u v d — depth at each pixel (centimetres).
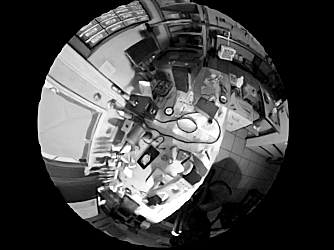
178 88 47.0
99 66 27.1
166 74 45.0
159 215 26.5
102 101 43.8
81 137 33.7
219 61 136.5
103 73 32.2
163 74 46.6
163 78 51.3
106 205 23.3
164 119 47.1
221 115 34.8
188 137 40.0
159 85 49.8
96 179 45.7
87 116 35.8
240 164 70.9
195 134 39.3
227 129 90.2
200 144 36.8
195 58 36.2
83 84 25.0
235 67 115.6
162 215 26.2
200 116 41.1
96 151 49.2
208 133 37.2
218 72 44.8
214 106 35.3
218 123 36.7
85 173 36.0
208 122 34.4
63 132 18.4
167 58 42.3
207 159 17.8
